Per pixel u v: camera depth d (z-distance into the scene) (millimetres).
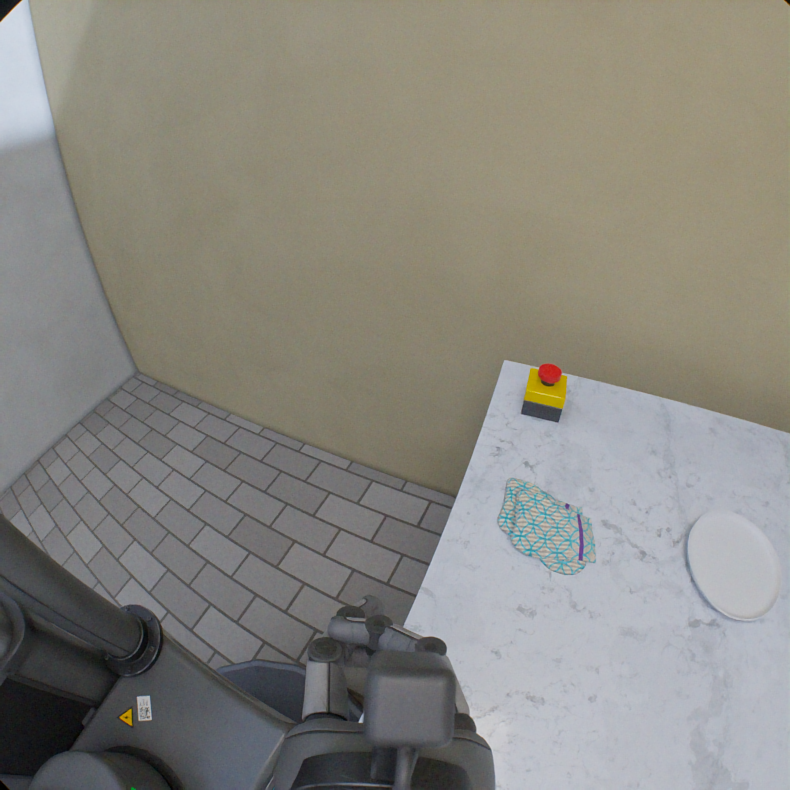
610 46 395
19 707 150
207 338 1448
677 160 470
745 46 278
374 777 70
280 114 726
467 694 305
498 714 285
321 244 935
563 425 601
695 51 330
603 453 548
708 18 281
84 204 1295
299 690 656
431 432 1198
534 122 551
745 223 464
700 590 340
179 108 797
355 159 746
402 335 1013
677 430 574
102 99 854
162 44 657
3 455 1269
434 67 547
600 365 806
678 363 703
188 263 1213
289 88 672
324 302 1057
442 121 620
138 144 940
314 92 663
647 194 538
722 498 451
